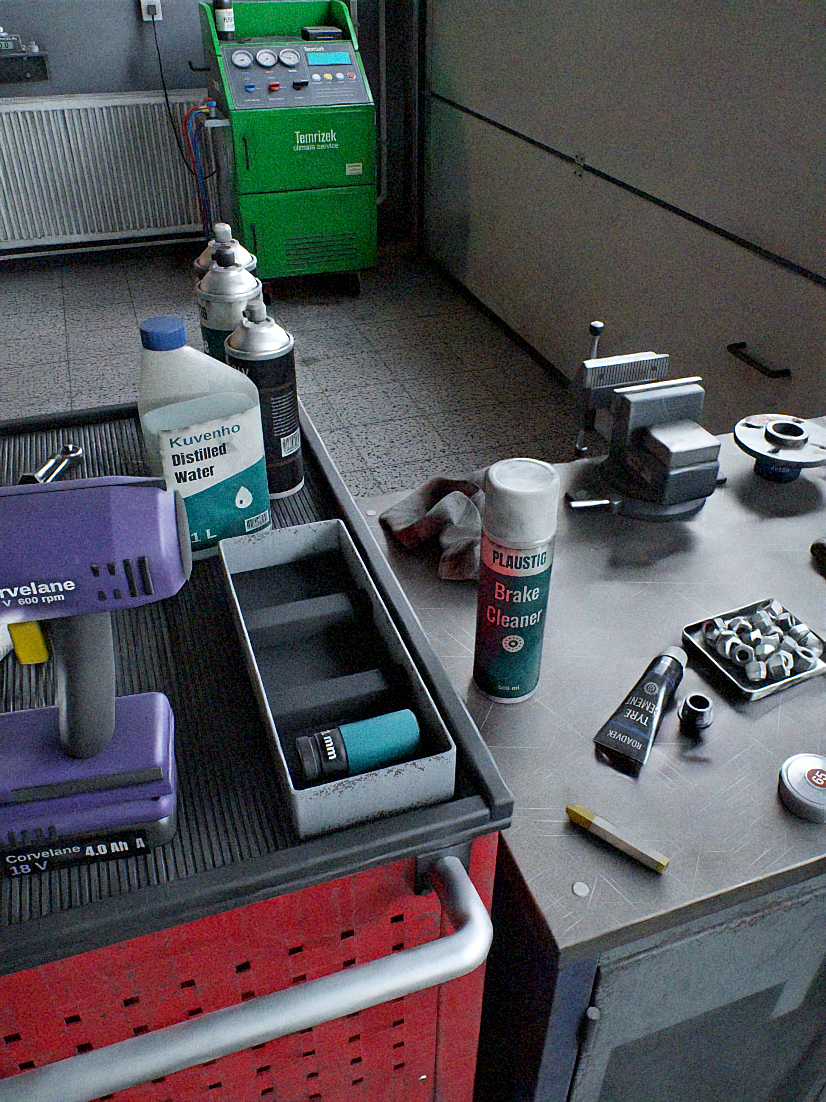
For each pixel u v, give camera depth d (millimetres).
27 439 1054
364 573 771
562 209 3180
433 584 1048
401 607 779
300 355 3677
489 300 3942
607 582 1054
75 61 4089
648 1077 930
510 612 825
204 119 3587
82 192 4276
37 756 555
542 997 778
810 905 825
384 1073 790
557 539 1125
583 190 3021
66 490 473
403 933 674
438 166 4213
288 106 3638
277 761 623
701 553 1104
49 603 469
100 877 582
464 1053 819
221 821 619
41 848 568
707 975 834
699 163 2425
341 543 842
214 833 610
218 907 572
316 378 3501
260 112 3598
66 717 539
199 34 4194
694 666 939
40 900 568
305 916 620
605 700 898
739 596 1035
